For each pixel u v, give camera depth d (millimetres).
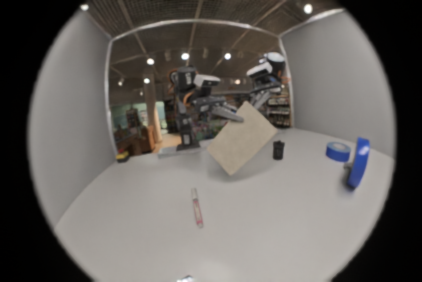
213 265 104
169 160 567
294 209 181
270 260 92
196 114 4289
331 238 62
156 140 4808
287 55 747
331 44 277
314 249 68
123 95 4208
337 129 477
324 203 152
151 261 98
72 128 241
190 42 2884
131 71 3770
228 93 8004
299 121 854
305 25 382
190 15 1594
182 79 297
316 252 59
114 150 613
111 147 588
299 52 605
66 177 161
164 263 101
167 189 330
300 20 1200
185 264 105
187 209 245
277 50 3393
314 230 106
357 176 100
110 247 90
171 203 267
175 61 4171
